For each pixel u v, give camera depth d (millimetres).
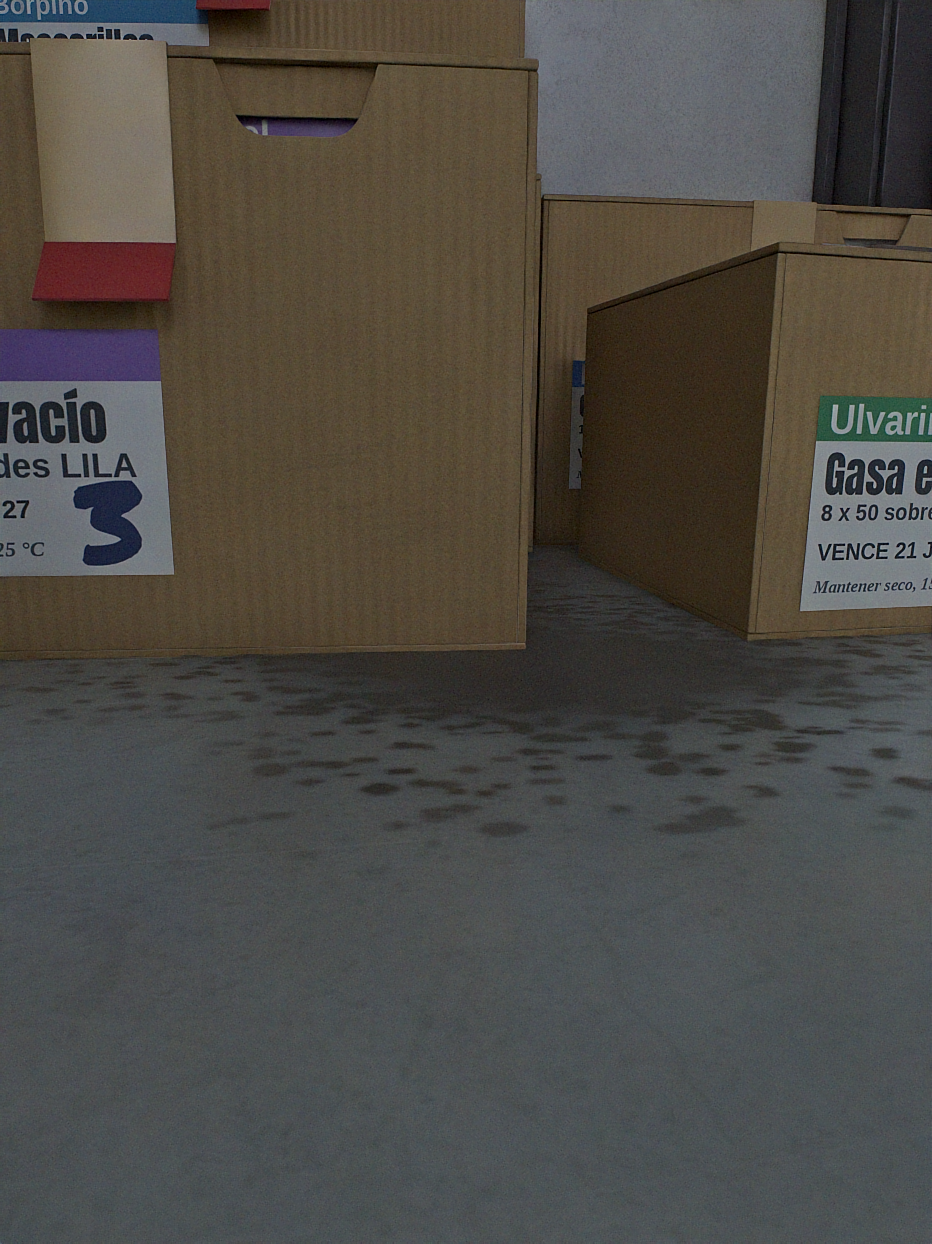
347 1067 133
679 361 444
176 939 166
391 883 187
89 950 162
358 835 208
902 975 156
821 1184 112
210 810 220
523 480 354
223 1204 109
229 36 572
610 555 554
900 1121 123
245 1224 106
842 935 168
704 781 240
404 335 336
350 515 350
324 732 272
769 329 359
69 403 330
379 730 277
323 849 201
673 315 448
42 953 160
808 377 365
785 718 291
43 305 321
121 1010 145
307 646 362
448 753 259
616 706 299
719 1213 108
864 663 357
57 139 307
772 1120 123
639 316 492
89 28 565
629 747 265
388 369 338
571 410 651
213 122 312
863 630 400
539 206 585
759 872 192
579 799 229
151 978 154
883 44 886
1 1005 146
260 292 327
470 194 326
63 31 565
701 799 229
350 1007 147
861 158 932
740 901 180
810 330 361
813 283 356
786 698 312
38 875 188
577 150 972
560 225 619
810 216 629
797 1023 143
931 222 638
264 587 354
